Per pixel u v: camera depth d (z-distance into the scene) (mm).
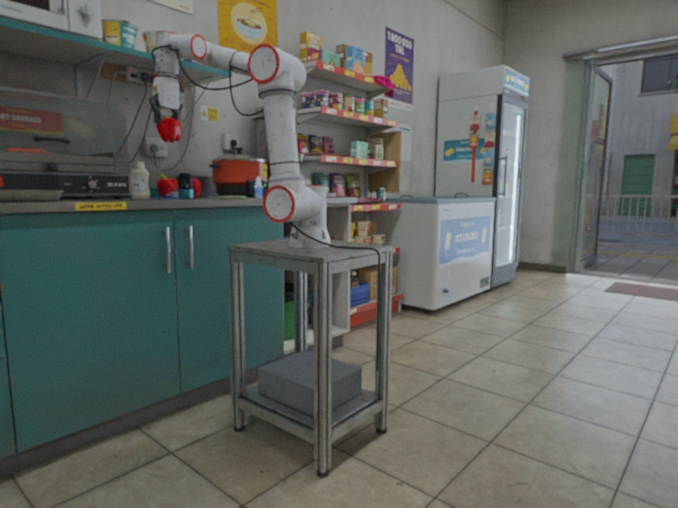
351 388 1643
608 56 4585
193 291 1804
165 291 1714
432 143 4208
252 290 2028
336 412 1551
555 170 4935
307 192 1481
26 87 1812
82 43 1634
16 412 1385
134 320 1635
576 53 4612
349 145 3263
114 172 1706
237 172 2178
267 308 2106
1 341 1338
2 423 1360
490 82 3824
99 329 1546
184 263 1762
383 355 1642
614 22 4444
